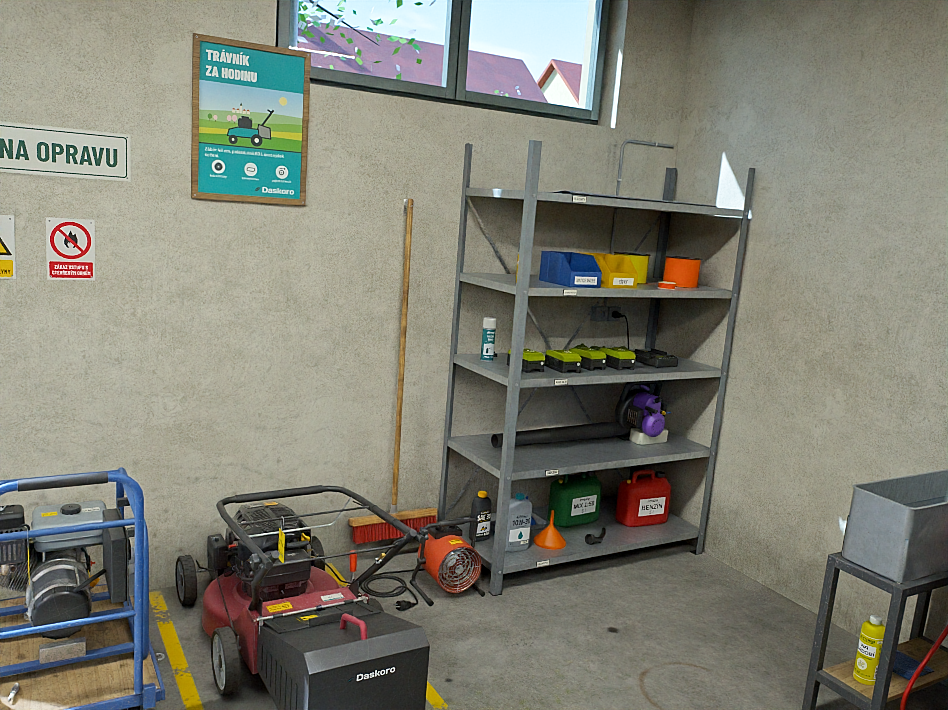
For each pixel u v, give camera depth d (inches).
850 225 123.93
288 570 105.28
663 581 138.66
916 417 115.70
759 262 139.17
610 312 153.58
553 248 146.05
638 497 148.03
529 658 111.83
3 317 105.54
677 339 156.83
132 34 106.22
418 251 132.96
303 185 120.75
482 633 117.38
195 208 114.49
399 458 136.15
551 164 142.21
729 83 143.83
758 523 140.92
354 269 128.10
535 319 146.68
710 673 111.61
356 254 127.76
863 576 95.80
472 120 132.95
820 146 128.11
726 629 124.00
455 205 134.58
